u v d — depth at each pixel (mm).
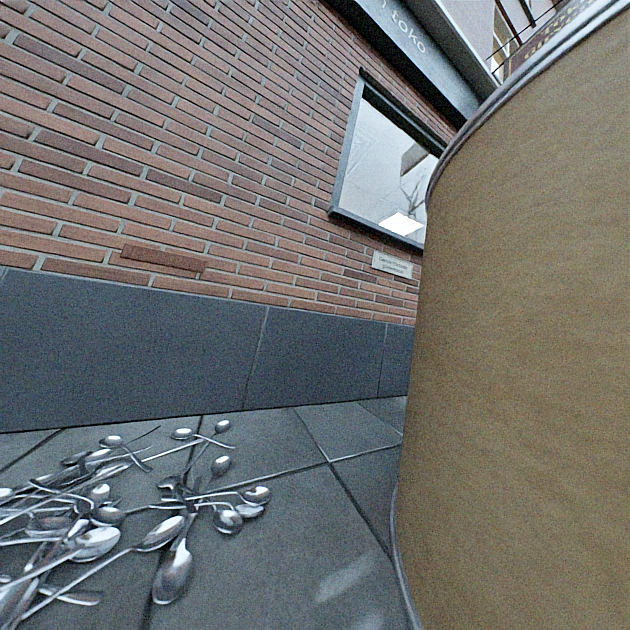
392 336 968
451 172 324
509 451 165
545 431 149
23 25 474
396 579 244
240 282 662
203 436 461
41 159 472
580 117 178
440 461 221
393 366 955
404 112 1197
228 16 710
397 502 313
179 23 633
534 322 170
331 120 897
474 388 202
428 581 204
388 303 980
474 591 164
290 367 715
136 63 573
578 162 172
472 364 210
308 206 807
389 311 983
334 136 897
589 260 152
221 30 695
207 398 588
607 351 134
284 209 756
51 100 489
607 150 159
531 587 137
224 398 609
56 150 487
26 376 433
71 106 505
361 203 2570
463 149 303
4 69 455
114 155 534
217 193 649
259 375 663
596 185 159
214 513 293
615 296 137
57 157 484
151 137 579
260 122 738
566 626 122
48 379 448
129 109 557
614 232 145
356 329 867
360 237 926
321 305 801
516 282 189
